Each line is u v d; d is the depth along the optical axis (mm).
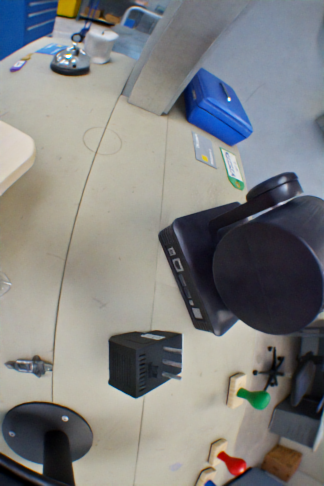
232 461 130
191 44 160
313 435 785
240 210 161
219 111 295
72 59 208
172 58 188
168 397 178
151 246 222
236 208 164
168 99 264
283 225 84
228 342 238
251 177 924
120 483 105
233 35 279
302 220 93
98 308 177
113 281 191
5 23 515
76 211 192
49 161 190
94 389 149
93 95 248
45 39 241
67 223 184
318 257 70
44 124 197
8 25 541
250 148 727
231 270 123
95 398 146
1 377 111
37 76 208
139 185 238
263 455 1188
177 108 339
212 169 323
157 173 257
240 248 111
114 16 1940
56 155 196
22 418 100
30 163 136
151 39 170
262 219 98
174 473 135
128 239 211
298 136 574
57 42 254
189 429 172
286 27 193
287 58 286
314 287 72
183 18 121
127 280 198
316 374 1501
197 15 114
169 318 208
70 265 176
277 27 205
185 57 183
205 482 128
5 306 136
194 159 306
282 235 84
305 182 841
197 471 147
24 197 169
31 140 132
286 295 89
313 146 589
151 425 157
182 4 101
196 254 191
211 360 217
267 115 534
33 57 213
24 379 122
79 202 196
